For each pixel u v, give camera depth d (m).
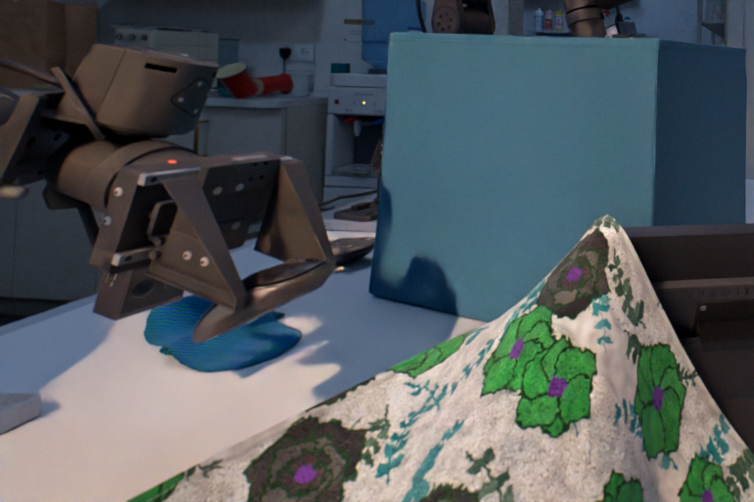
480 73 0.634
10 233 2.242
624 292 0.367
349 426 0.350
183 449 0.442
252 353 0.566
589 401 0.317
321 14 2.606
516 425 0.306
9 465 0.432
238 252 0.847
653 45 0.547
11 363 0.564
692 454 0.364
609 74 0.567
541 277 0.595
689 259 0.410
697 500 0.351
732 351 0.421
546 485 0.287
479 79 0.635
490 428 0.309
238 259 0.819
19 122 0.421
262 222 0.472
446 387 0.363
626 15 5.462
